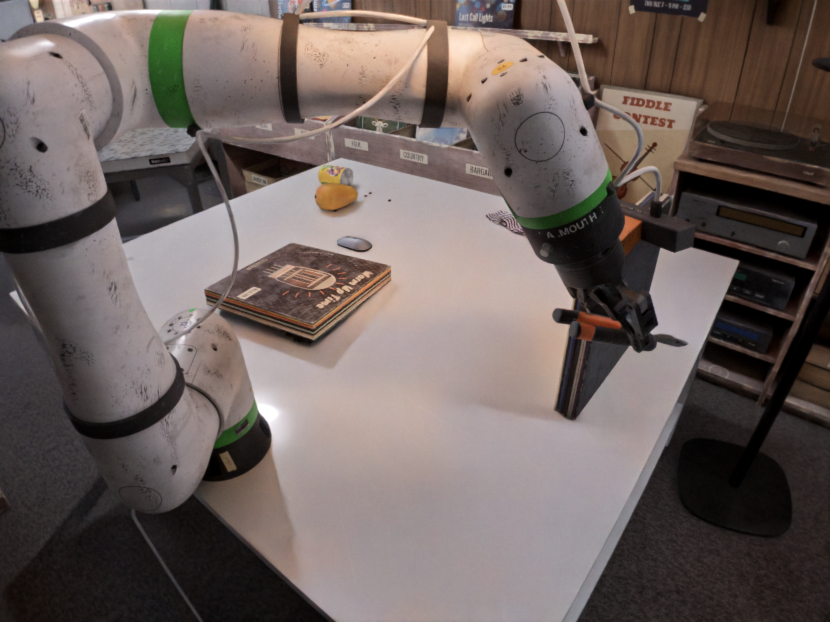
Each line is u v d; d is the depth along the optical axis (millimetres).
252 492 769
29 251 381
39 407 1933
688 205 1710
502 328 1107
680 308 1151
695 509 1484
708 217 1684
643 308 525
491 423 879
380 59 505
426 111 530
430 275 1302
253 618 1270
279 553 683
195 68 477
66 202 383
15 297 1270
